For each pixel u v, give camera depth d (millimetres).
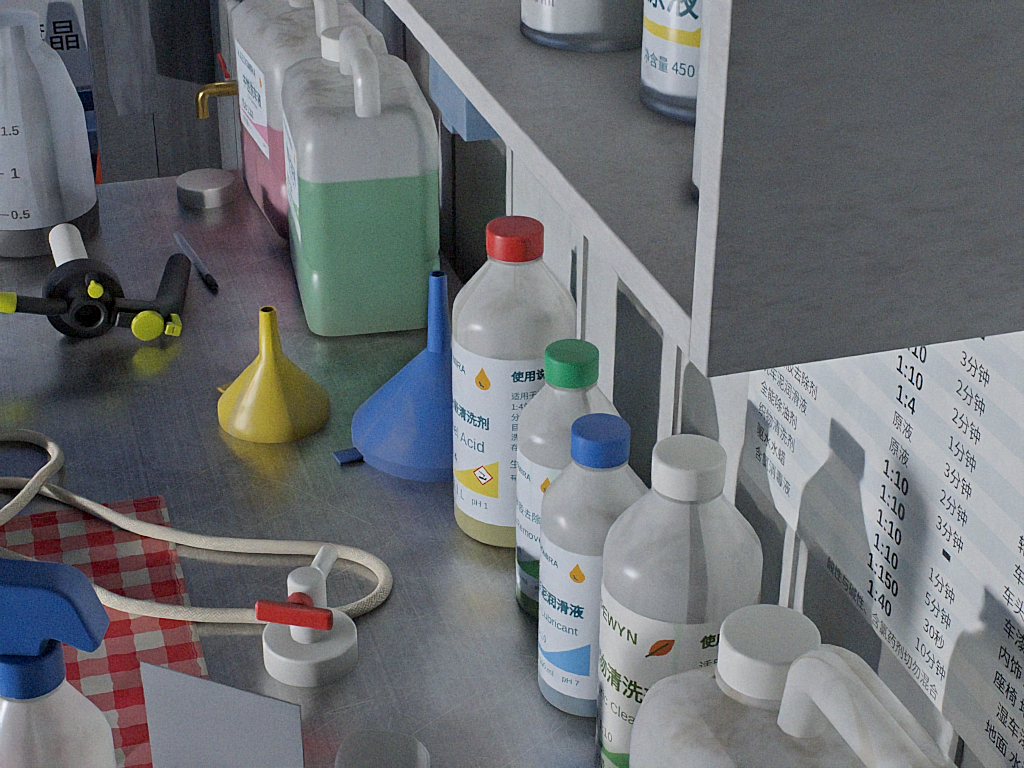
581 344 1101
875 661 942
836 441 934
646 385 1236
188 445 1359
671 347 1178
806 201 524
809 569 1010
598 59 777
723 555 902
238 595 1184
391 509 1280
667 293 566
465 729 1063
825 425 944
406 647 1135
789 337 546
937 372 819
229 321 1548
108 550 1229
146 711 976
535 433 1097
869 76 510
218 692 946
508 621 1160
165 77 3358
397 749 1046
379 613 1167
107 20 2977
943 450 823
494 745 1050
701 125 618
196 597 1181
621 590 916
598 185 646
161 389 1438
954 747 869
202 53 3358
